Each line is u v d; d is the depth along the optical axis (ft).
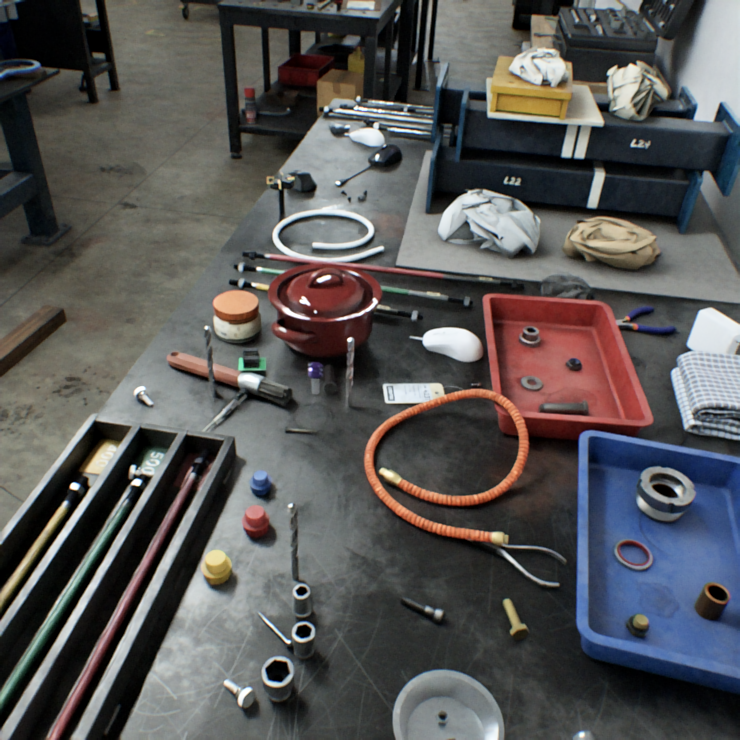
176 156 14.498
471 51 22.781
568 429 3.584
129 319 9.669
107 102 17.059
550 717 2.486
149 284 10.427
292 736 2.396
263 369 3.954
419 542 3.075
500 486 3.286
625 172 5.624
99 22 16.934
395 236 5.427
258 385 3.754
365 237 5.303
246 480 3.324
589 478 3.414
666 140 5.388
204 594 2.822
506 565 2.997
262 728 2.413
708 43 7.527
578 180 5.643
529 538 3.119
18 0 9.122
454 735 2.378
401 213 5.764
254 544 3.029
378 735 2.411
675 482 3.258
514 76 5.447
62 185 13.098
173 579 2.828
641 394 3.684
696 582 2.956
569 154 5.568
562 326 4.475
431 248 5.266
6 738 2.241
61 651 2.488
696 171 5.473
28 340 8.900
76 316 9.671
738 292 4.928
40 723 2.398
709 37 7.522
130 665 2.518
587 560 2.812
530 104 5.289
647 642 2.723
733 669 2.467
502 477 3.412
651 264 5.098
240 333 4.156
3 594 2.729
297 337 3.849
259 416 3.691
